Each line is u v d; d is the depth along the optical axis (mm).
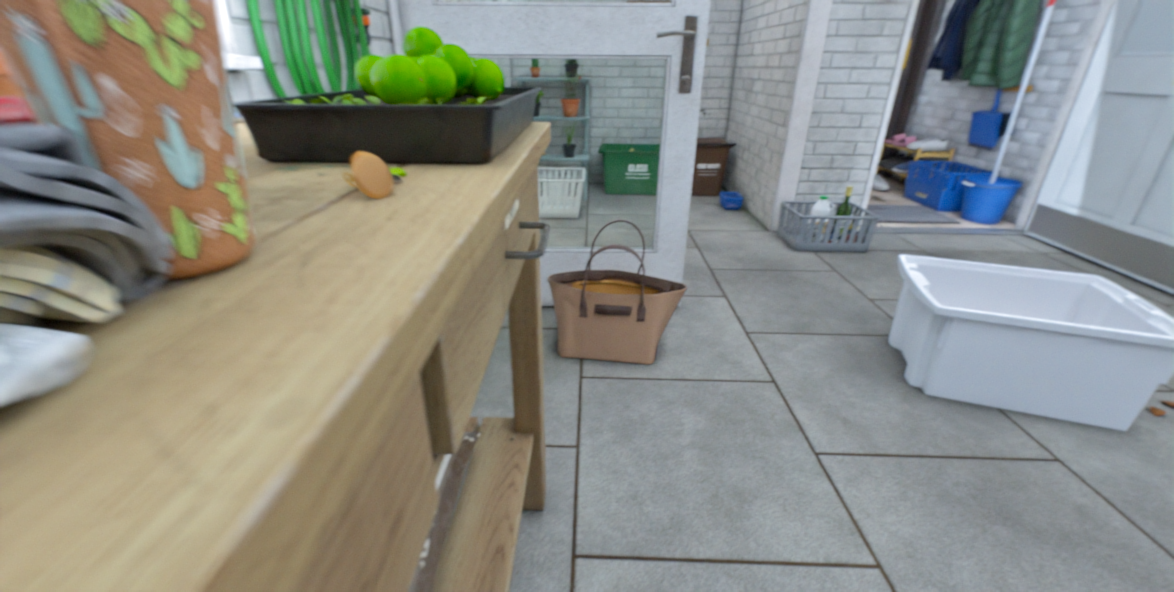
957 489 1133
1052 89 2829
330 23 1122
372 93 658
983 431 1314
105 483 111
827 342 1734
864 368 1586
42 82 168
